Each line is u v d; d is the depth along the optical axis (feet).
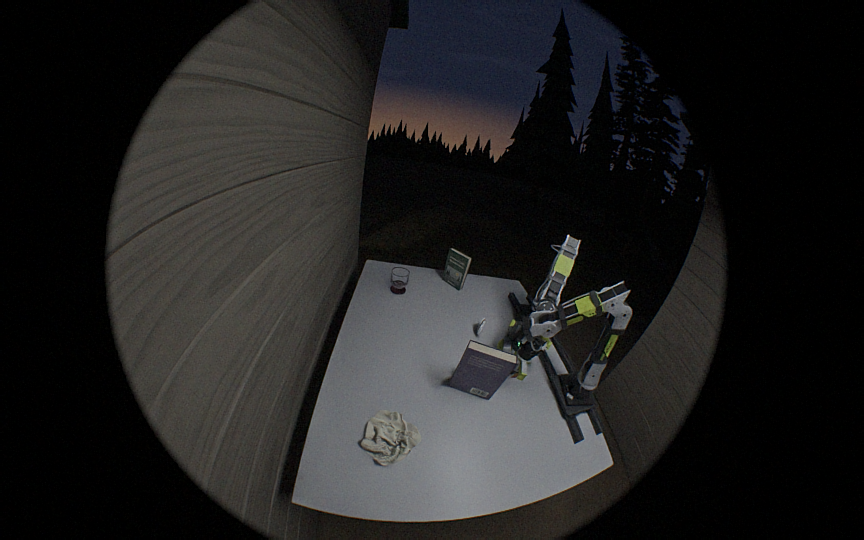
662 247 13.384
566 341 6.673
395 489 1.190
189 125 0.435
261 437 1.111
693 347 1.852
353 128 2.824
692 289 2.203
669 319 2.778
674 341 2.476
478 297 3.872
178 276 0.562
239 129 0.758
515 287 4.392
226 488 0.483
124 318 0.253
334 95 1.803
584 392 1.857
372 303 3.284
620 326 1.509
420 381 2.248
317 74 1.305
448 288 3.979
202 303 0.723
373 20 1.879
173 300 0.531
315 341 2.588
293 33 0.745
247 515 0.488
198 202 0.643
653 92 8.522
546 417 1.884
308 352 2.330
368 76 2.736
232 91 0.585
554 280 2.489
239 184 0.906
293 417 1.775
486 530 1.803
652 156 11.546
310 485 1.052
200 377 0.644
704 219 1.830
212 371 0.746
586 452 1.384
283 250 1.577
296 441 1.747
